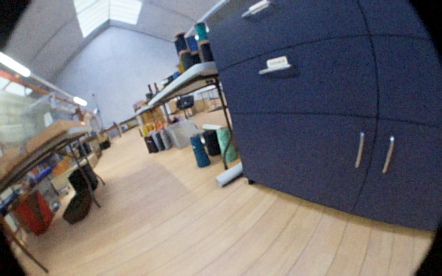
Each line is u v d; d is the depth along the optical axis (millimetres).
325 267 246
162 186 1046
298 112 398
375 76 167
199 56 860
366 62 172
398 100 132
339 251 268
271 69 366
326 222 408
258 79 458
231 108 635
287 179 544
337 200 371
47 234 417
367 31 127
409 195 120
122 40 7894
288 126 449
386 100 163
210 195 824
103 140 3957
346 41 187
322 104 323
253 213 610
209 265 402
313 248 337
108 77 7992
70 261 292
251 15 339
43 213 540
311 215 476
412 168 117
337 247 287
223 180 855
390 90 144
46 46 2171
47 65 3182
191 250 483
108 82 8083
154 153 1904
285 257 354
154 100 1588
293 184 526
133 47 8695
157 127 2919
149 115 5061
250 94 517
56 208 836
